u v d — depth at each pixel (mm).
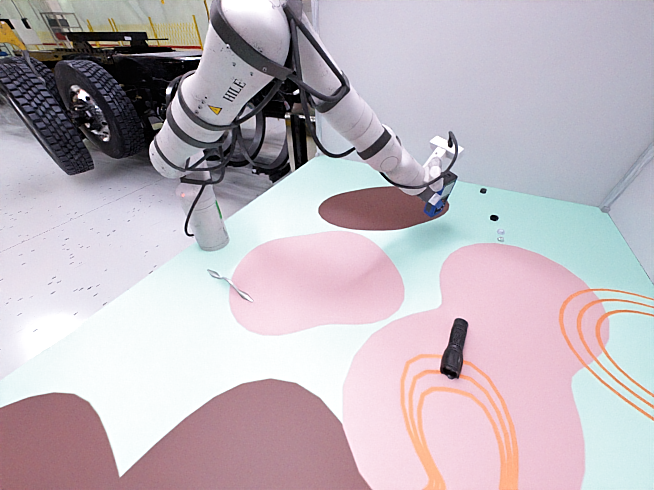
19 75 2232
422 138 1089
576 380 480
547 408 445
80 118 2798
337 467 386
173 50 3418
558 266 713
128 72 2887
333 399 457
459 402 453
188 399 458
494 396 460
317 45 320
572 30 733
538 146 925
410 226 862
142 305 617
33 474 381
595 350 525
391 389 469
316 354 521
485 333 556
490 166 1034
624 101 768
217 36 280
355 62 1034
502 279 676
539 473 379
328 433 418
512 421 430
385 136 466
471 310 602
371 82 1051
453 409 444
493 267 711
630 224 799
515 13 763
